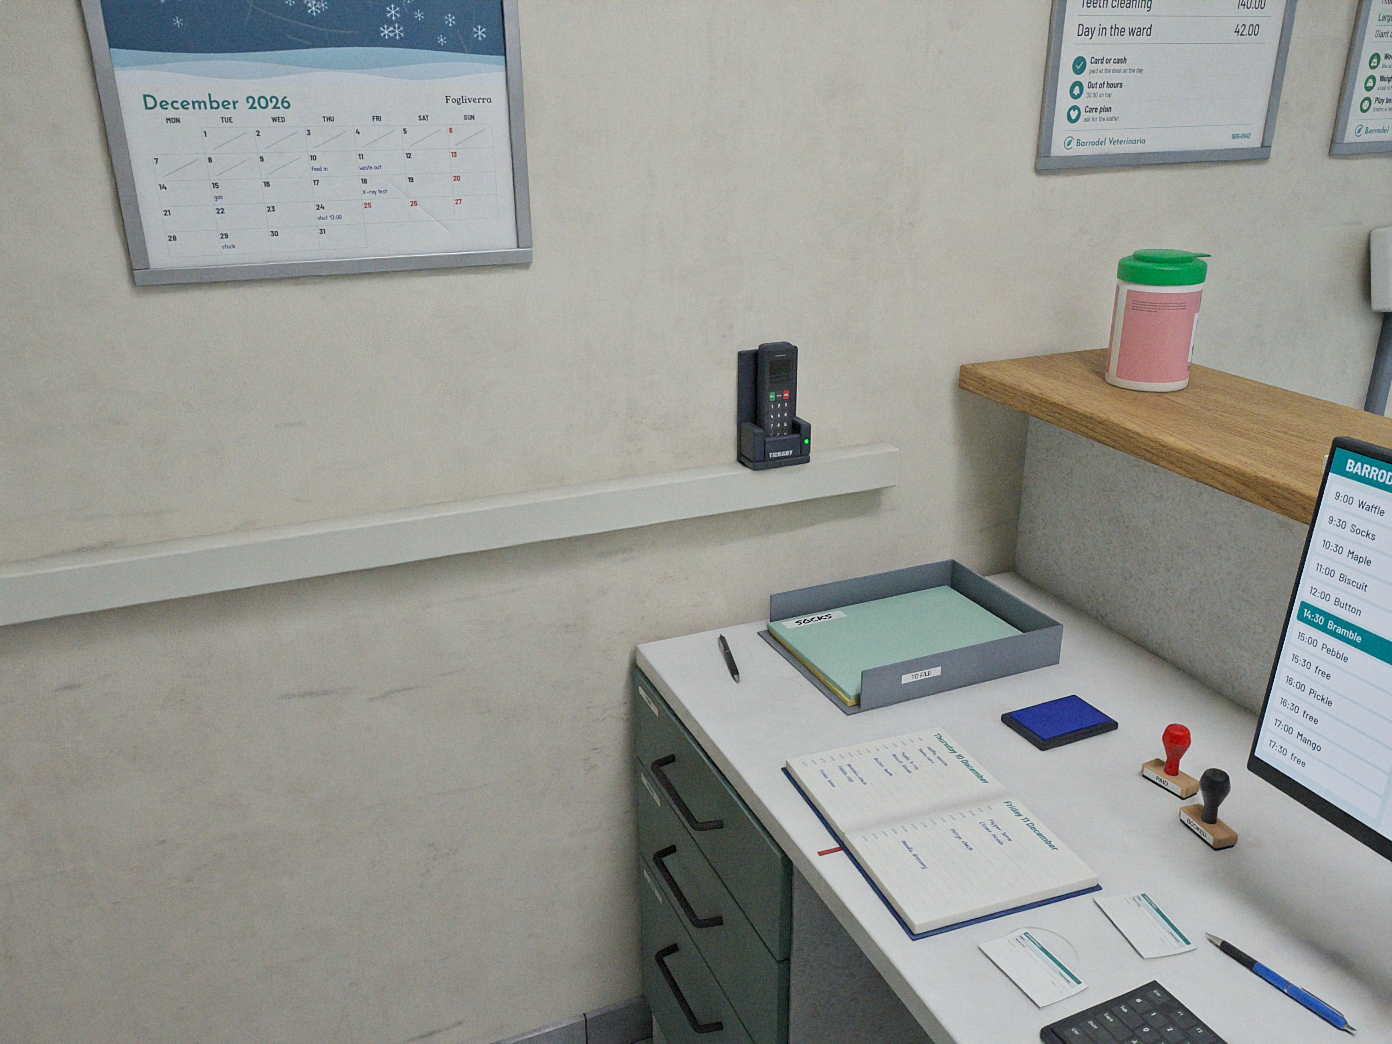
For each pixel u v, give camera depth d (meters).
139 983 1.563
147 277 1.276
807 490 1.673
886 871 1.174
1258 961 1.069
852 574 1.812
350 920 1.660
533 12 1.354
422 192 1.365
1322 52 1.837
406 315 1.410
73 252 1.252
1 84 1.180
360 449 1.442
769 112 1.508
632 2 1.395
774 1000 1.355
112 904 1.512
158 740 1.464
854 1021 1.409
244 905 1.586
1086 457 1.715
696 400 1.604
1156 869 1.204
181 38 1.221
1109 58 1.679
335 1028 1.710
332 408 1.412
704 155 1.493
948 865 1.183
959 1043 0.991
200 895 1.556
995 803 1.282
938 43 1.571
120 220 1.259
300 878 1.606
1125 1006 1.004
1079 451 1.727
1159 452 1.390
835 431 1.712
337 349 1.392
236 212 1.295
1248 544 1.465
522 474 1.538
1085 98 1.685
